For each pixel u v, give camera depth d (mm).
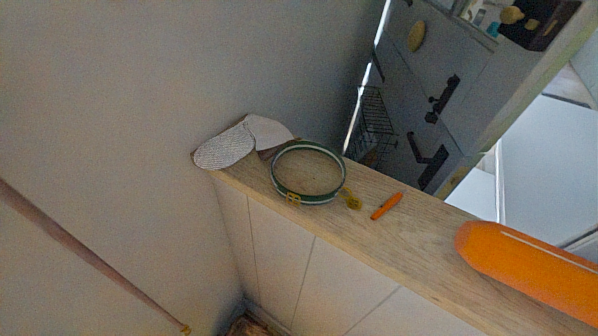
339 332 693
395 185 414
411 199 395
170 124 370
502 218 740
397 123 893
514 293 303
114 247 376
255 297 1011
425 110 704
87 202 310
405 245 337
